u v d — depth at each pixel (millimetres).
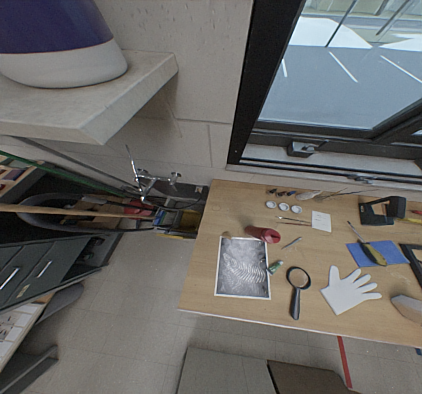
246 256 388
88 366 799
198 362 764
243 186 521
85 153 448
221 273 364
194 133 270
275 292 345
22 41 65
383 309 333
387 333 310
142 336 871
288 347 862
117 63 95
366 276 366
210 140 287
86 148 407
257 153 436
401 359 846
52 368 791
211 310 323
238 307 328
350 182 382
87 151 429
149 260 1105
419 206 493
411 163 429
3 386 631
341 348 865
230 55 137
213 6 107
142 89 106
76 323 895
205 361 775
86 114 74
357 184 389
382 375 809
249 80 165
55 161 581
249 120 228
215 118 224
